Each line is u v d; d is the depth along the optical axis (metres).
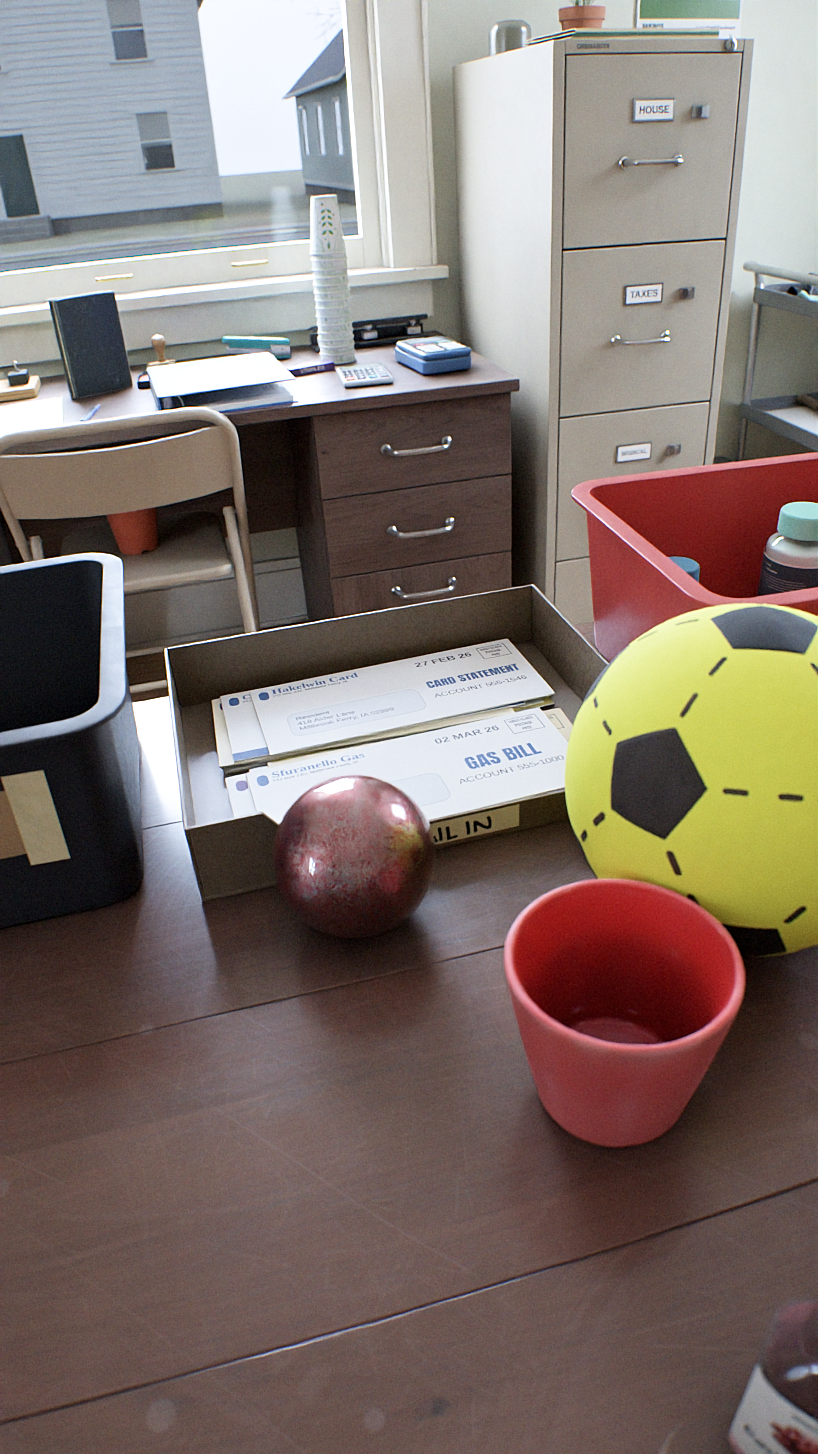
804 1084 0.470
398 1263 0.406
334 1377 0.368
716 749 0.438
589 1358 0.368
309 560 2.288
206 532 2.066
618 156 1.651
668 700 0.459
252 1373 0.370
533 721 0.738
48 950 0.580
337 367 2.003
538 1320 0.382
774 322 2.570
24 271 2.081
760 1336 0.371
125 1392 0.366
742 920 0.457
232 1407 0.360
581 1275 0.397
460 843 0.645
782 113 2.272
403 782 0.679
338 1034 0.515
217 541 2.016
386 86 2.013
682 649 0.474
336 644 0.822
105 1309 0.394
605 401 1.898
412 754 0.709
